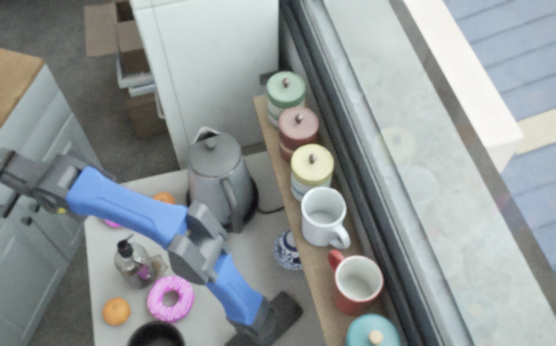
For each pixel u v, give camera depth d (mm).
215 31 1181
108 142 2494
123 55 2204
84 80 2687
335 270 990
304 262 1027
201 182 1179
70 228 2125
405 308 877
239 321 1051
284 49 1373
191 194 1268
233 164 1166
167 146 2479
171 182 1398
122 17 2415
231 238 1315
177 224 829
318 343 1185
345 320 970
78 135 2017
